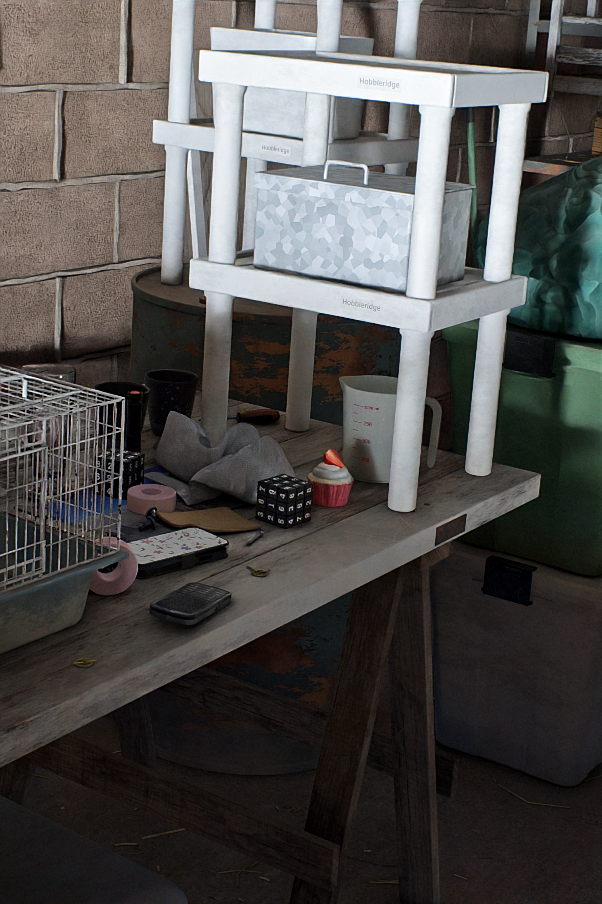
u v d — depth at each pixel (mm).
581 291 2953
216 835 2456
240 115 2365
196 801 2466
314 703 3176
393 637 2503
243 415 2725
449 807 3105
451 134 4861
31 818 2221
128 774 2538
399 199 2272
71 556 1883
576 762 3191
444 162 2196
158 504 2232
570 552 3088
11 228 3366
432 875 2689
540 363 2974
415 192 2217
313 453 2596
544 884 2859
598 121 5391
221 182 2385
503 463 3126
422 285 2238
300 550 2147
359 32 4320
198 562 2069
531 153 5348
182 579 2017
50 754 2632
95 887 2073
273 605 1964
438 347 5090
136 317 3104
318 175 2408
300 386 2688
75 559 1880
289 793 3115
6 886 2061
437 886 2715
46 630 1806
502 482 2510
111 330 3710
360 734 2373
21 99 3309
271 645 3104
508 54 5059
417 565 2326
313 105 2558
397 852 2715
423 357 2269
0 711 1626
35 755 2653
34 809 2990
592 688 3124
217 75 2331
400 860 2719
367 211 2310
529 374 3020
